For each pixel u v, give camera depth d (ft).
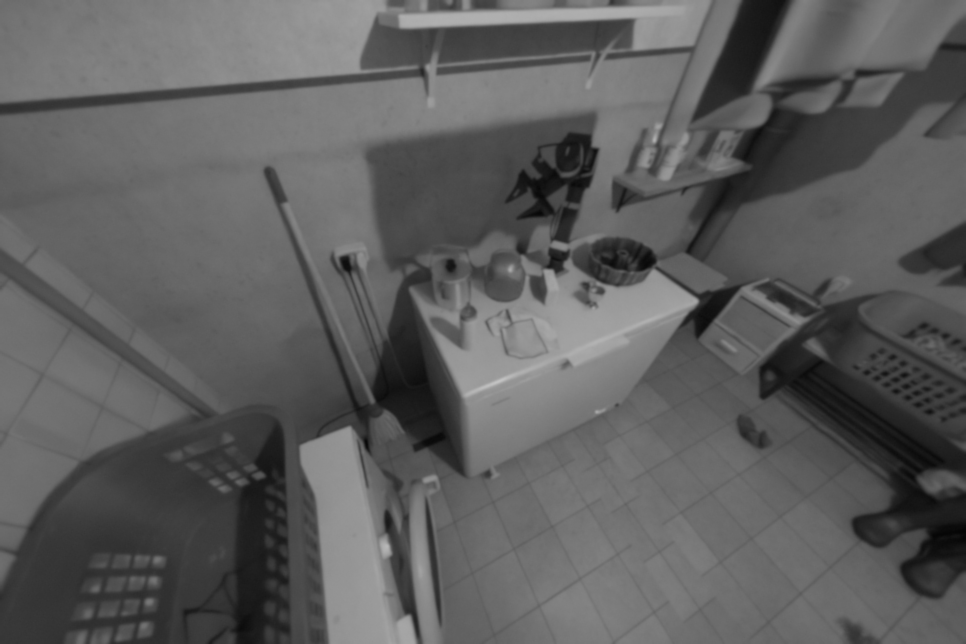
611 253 4.410
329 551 2.129
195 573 2.046
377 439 5.243
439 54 2.844
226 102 2.482
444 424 5.416
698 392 6.060
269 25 2.306
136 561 2.104
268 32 2.327
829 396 5.802
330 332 4.488
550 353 3.285
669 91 4.128
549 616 3.898
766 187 5.701
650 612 3.912
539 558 4.301
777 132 5.038
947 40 3.721
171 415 3.398
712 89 1.311
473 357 3.261
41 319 2.413
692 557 4.288
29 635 1.356
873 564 4.213
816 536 4.437
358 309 4.419
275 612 1.911
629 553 4.327
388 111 2.974
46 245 2.608
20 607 1.365
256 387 4.606
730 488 4.879
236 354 4.084
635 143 4.480
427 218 3.907
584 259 4.447
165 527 2.045
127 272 2.974
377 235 3.782
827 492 4.824
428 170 3.509
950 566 3.958
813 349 4.963
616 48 3.467
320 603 1.813
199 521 2.229
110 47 2.082
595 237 4.847
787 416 5.695
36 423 2.156
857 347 4.372
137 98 2.277
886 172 4.423
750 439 5.314
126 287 3.054
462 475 5.059
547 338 3.417
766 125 5.145
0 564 1.764
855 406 5.509
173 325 3.491
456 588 4.093
